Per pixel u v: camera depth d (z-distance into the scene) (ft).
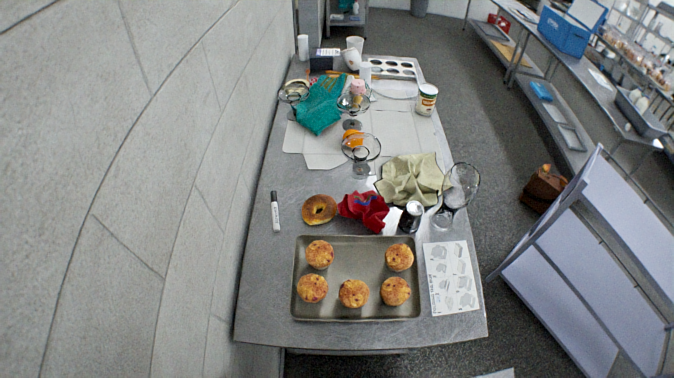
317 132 3.425
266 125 3.531
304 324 2.196
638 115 4.035
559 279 4.546
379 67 4.535
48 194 0.558
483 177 6.937
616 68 10.242
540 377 3.809
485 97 9.185
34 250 0.482
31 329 0.411
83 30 0.600
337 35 11.752
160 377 1.048
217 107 1.999
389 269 2.462
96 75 0.735
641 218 2.450
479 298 2.294
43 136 0.523
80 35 0.594
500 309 4.866
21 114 0.424
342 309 2.276
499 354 4.286
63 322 0.546
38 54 0.440
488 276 5.194
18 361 0.338
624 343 2.463
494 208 6.359
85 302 0.680
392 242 2.640
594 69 6.066
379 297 2.339
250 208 2.968
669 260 1.994
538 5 19.178
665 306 4.008
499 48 10.300
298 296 2.336
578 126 7.373
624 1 11.052
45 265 0.519
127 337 0.884
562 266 3.480
